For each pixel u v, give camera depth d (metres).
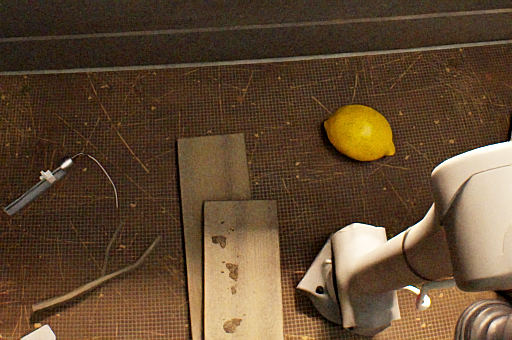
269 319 0.598
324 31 0.787
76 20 0.705
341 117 0.730
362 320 0.525
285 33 0.782
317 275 0.644
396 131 0.784
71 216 0.697
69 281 0.649
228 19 0.736
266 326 0.594
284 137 0.775
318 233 0.700
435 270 0.347
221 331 0.589
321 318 0.638
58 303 0.623
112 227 0.692
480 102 0.813
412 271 0.371
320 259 0.655
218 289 0.616
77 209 0.703
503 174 0.267
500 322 0.586
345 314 0.542
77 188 0.719
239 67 0.835
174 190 0.726
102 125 0.773
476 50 0.864
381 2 0.735
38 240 0.676
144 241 0.685
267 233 0.657
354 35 0.806
